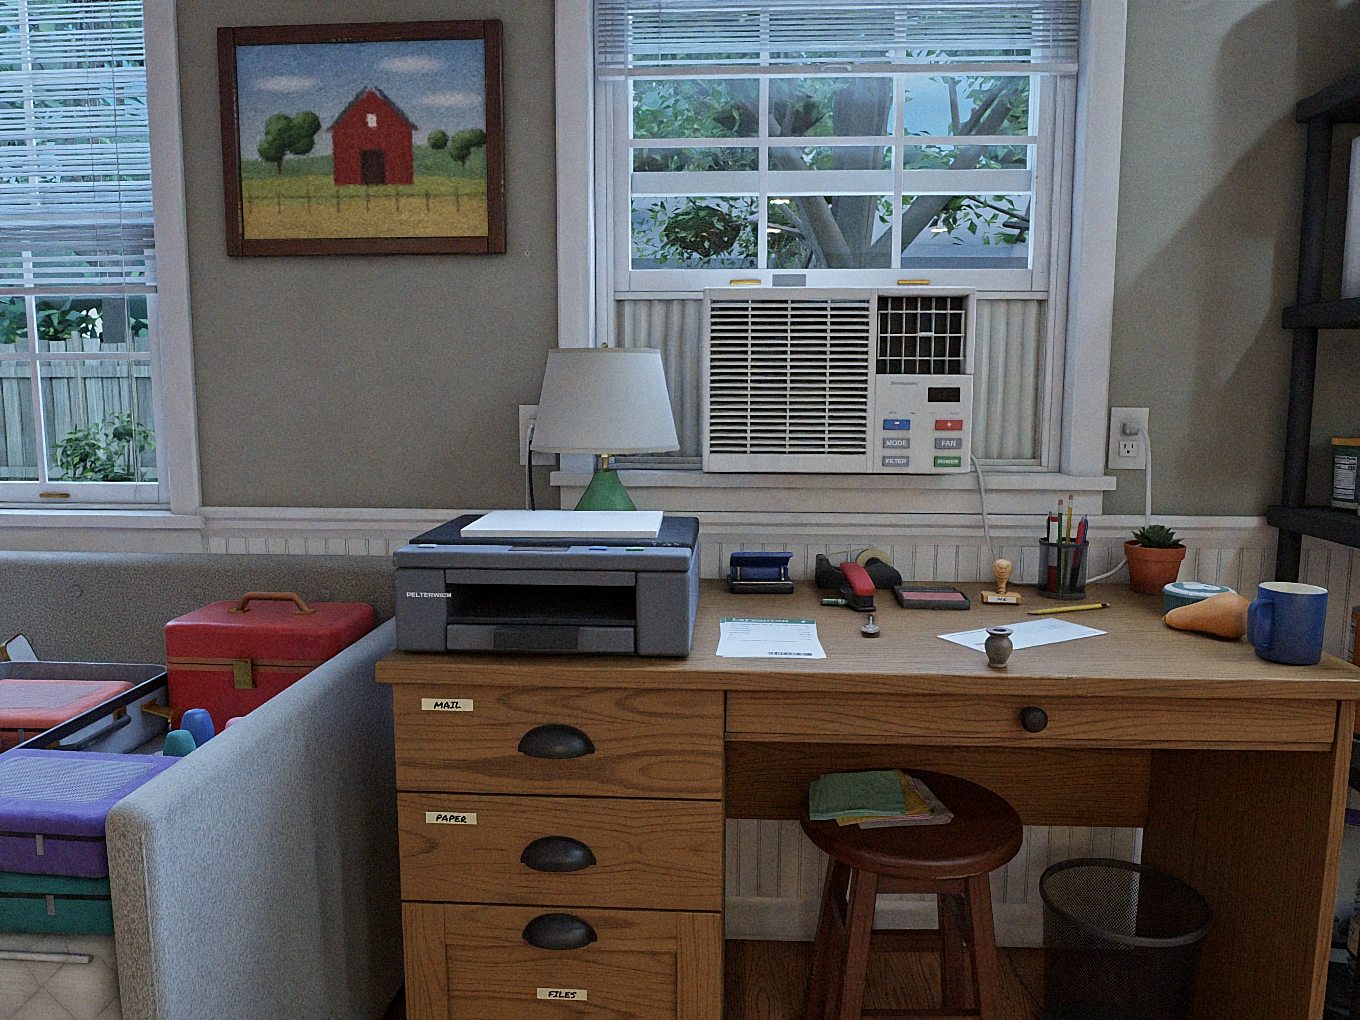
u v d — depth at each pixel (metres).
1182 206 1.724
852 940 1.401
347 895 1.434
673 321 1.865
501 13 1.749
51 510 1.947
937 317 1.691
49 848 0.984
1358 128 1.690
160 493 1.960
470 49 1.750
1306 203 1.654
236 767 1.109
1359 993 1.488
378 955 1.561
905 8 1.732
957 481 1.774
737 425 1.697
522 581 1.273
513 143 1.777
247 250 1.808
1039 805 1.817
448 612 1.295
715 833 1.278
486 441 1.850
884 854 1.342
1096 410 1.762
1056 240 1.787
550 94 1.762
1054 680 1.209
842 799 1.490
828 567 1.720
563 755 1.248
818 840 1.418
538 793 1.285
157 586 1.819
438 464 1.861
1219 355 1.753
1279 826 1.364
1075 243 1.761
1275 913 1.369
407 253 1.793
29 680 1.574
